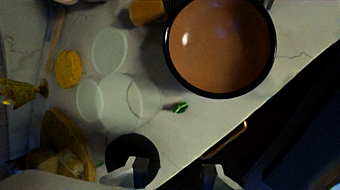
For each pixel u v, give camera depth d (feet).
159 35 0.948
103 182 0.337
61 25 1.252
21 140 2.343
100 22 1.096
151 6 0.755
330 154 2.207
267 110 3.462
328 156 2.229
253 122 3.674
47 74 1.607
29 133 2.362
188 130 1.056
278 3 0.636
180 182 5.021
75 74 1.261
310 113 2.448
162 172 1.241
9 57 1.382
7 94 1.344
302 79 2.924
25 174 0.275
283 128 2.804
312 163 2.382
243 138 3.877
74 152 1.539
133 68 1.092
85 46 1.227
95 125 1.419
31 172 0.284
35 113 2.018
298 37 0.646
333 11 0.574
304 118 2.545
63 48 1.364
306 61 0.663
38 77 1.727
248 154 3.930
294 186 2.622
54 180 0.278
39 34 1.402
